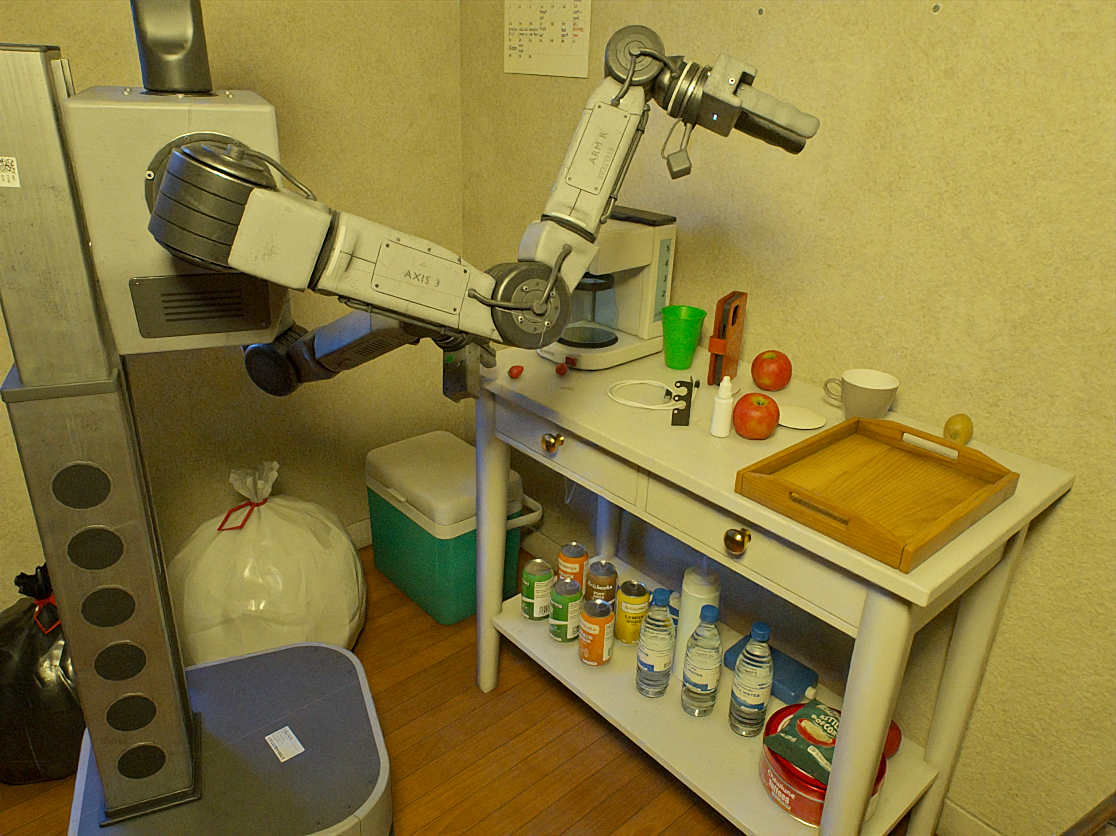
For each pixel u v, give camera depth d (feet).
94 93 2.862
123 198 2.685
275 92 5.685
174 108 2.644
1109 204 3.527
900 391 4.433
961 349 4.136
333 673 4.750
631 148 3.058
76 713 4.831
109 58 4.981
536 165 6.184
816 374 4.797
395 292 2.738
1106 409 3.722
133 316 2.898
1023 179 3.746
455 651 6.220
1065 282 3.720
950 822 4.821
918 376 4.337
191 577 5.361
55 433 3.083
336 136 6.077
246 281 2.950
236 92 3.331
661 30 5.033
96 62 4.944
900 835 4.898
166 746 3.791
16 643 4.841
